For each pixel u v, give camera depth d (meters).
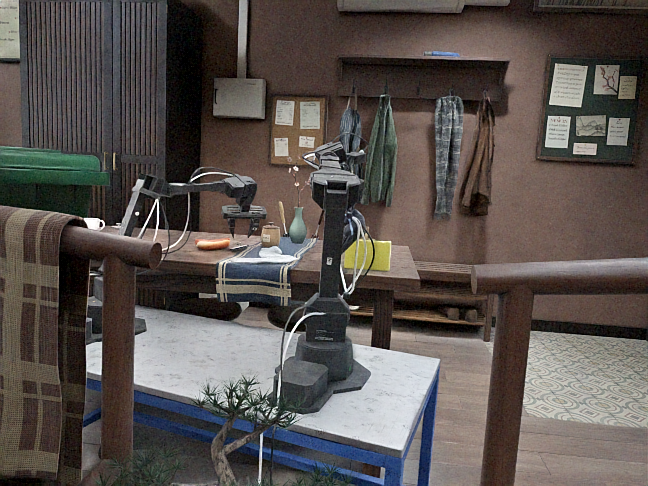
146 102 3.042
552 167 3.353
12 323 0.564
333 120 3.496
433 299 3.574
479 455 1.848
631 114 3.237
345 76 3.422
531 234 3.429
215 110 3.493
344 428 0.874
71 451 0.635
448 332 3.364
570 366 2.832
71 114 3.107
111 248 0.544
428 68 3.347
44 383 0.575
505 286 0.496
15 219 0.552
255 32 3.483
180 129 3.257
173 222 3.250
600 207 3.348
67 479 0.640
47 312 0.557
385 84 3.396
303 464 1.397
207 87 3.577
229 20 3.495
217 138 3.618
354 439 0.843
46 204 2.246
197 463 1.704
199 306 2.055
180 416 2.023
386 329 1.498
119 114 3.065
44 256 0.546
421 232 3.522
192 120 3.447
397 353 1.270
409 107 3.419
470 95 3.336
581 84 3.250
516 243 3.449
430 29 3.335
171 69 3.060
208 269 1.492
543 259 3.440
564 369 2.780
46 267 0.548
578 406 2.310
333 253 1.018
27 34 3.077
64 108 3.114
